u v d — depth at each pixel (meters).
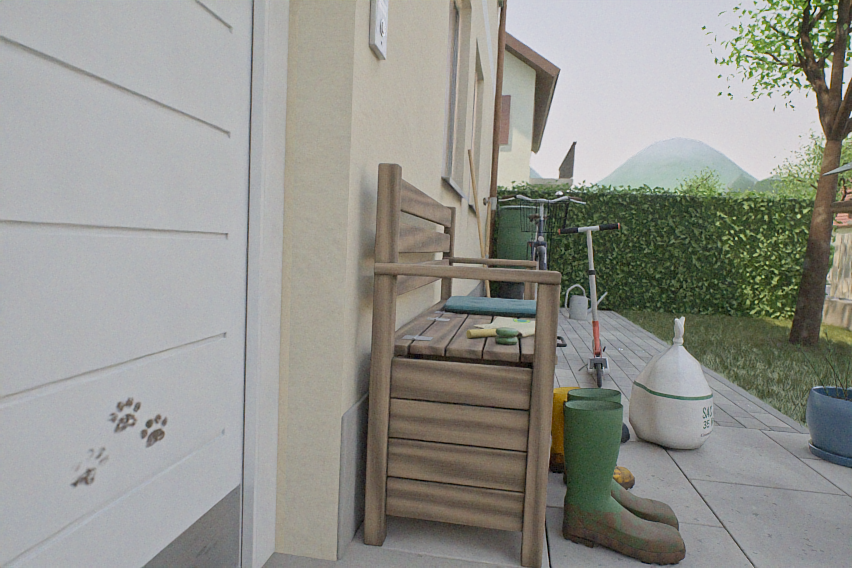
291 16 1.080
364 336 1.266
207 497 0.933
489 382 1.147
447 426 1.169
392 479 1.199
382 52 1.216
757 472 1.726
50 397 0.598
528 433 1.143
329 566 1.120
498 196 6.801
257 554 1.079
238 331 1.007
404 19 1.486
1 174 0.526
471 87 3.544
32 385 0.574
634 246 6.569
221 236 0.940
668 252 6.426
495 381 1.145
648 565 1.177
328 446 1.129
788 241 6.280
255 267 1.017
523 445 1.144
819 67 4.471
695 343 4.037
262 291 1.035
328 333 1.112
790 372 3.250
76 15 0.602
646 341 4.297
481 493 1.167
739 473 1.711
